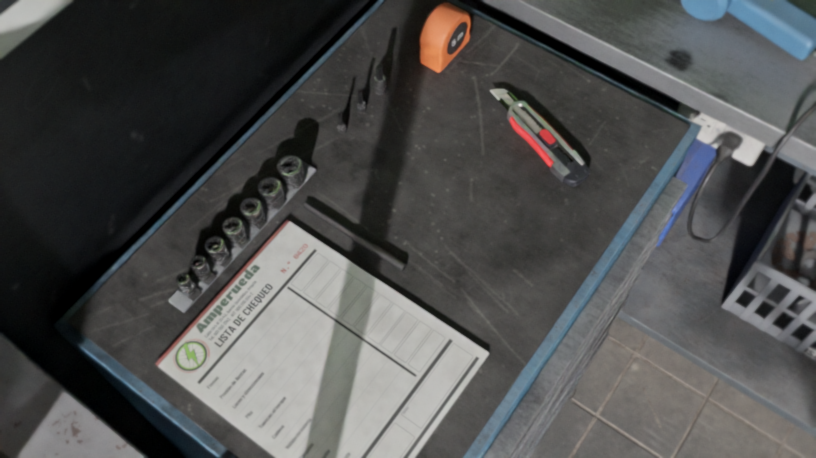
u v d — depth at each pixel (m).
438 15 1.024
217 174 0.995
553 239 0.944
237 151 1.011
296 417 0.841
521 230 0.950
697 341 1.595
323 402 0.848
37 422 0.439
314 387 0.856
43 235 0.855
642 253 0.982
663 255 1.688
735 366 1.569
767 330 1.590
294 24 1.041
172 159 0.974
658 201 1.016
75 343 0.896
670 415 1.697
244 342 0.882
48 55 0.735
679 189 1.024
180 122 0.950
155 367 0.875
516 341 0.883
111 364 0.882
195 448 0.970
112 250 0.970
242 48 0.975
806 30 1.011
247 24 0.958
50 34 0.725
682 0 1.070
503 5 1.133
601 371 1.745
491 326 0.892
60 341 0.978
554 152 0.994
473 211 0.964
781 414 1.542
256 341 0.882
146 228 1.004
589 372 1.745
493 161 0.998
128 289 0.921
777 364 1.570
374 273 0.926
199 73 0.931
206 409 0.852
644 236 0.992
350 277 0.918
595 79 1.058
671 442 1.669
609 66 1.146
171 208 0.977
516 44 1.089
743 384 1.551
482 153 1.004
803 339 1.587
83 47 0.765
